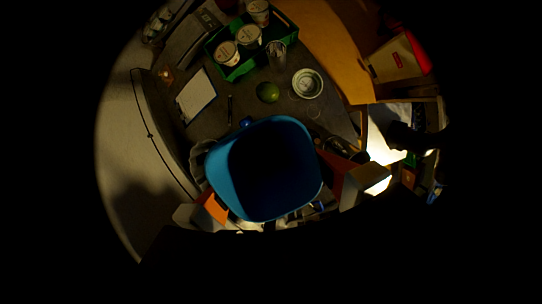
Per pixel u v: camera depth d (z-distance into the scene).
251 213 0.065
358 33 0.653
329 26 0.699
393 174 1.150
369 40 0.651
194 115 0.345
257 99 0.311
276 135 0.130
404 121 0.336
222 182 0.060
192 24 0.178
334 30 0.709
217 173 0.059
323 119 0.307
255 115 0.327
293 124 0.054
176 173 0.351
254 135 0.144
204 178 0.362
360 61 0.789
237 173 0.086
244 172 0.101
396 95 0.641
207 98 0.320
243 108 0.324
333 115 0.299
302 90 0.281
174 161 0.367
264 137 0.146
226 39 0.246
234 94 0.313
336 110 0.292
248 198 0.077
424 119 0.468
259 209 0.070
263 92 0.249
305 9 0.648
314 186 0.065
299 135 0.060
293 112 0.312
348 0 0.454
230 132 0.354
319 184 0.060
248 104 0.319
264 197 0.083
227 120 0.342
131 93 0.219
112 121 0.132
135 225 0.111
